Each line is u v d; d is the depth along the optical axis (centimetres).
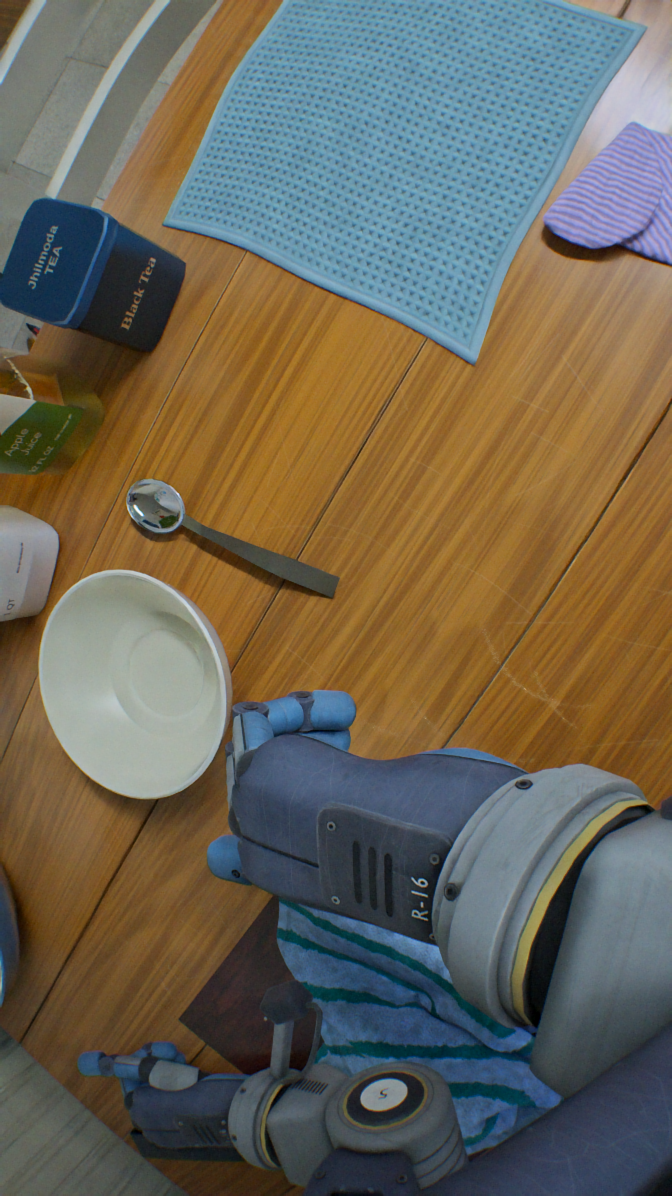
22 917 65.1
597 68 39.3
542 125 41.2
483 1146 46.5
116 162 141.5
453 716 47.1
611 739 43.2
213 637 47.4
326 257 47.8
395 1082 33.4
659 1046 6.7
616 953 11.7
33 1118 63.5
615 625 42.7
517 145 42.0
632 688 42.5
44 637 52.3
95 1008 62.6
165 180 52.4
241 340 50.9
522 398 43.8
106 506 56.5
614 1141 5.2
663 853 11.6
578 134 40.4
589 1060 11.9
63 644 53.9
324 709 25.5
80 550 57.9
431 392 46.0
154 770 52.6
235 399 51.4
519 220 42.5
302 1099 34.6
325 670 50.4
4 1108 62.7
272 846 19.7
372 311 47.0
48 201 44.1
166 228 52.6
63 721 53.5
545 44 40.4
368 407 47.7
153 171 52.8
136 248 46.0
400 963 46.7
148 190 53.1
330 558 49.6
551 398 43.1
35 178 150.7
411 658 47.9
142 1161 65.1
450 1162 30.2
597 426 42.2
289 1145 33.4
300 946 51.8
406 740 48.5
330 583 49.4
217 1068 57.6
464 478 45.7
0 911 56.4
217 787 54.6
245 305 50.6
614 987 11.7
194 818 55.7
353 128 46.2
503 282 43.5
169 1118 37.4
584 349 42.0
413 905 16.7
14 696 62.3
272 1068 37.3
